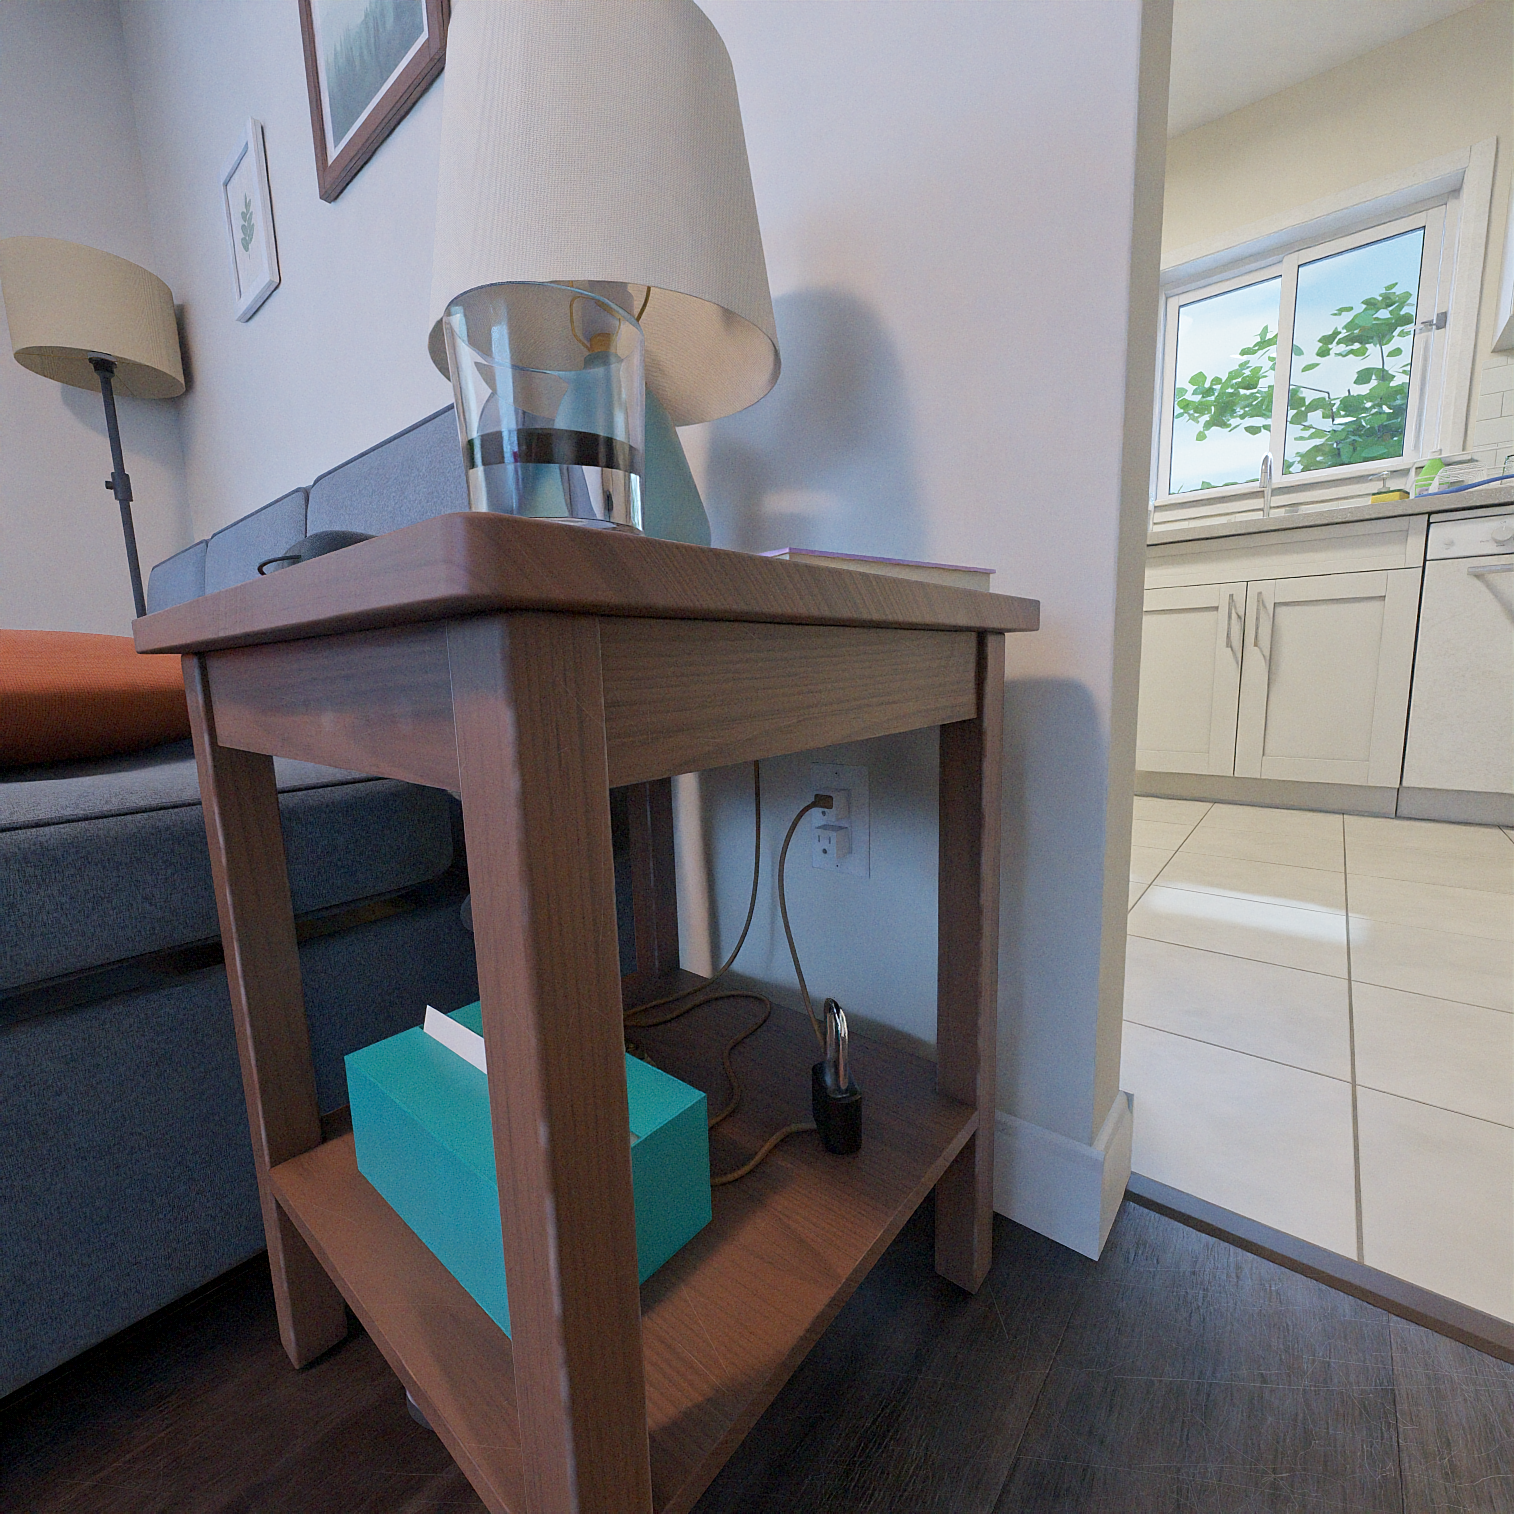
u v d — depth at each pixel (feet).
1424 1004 3.230
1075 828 1.836
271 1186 1.569
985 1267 1.842
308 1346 1.669
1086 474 1.711
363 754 0.954
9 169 5.840
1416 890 4.739
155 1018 1.639
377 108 3.496
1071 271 1.675
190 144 5.543
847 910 2.349
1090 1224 1.911
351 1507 1.396
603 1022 0.778
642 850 2.441
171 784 1.671
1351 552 6.580
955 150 1.810
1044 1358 1.652
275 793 1.538
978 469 1.878
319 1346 1.688
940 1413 1.538
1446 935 3.989
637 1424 0.865
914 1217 2.081
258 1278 1.937
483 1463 0.977
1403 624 6.395
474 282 1.419
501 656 0.659
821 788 2.289
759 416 2.320
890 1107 1.731
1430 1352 1.641
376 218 3.791
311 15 3.883
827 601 0.946
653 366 2.182
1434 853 5.566
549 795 0.703
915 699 1.348
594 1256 0.792
